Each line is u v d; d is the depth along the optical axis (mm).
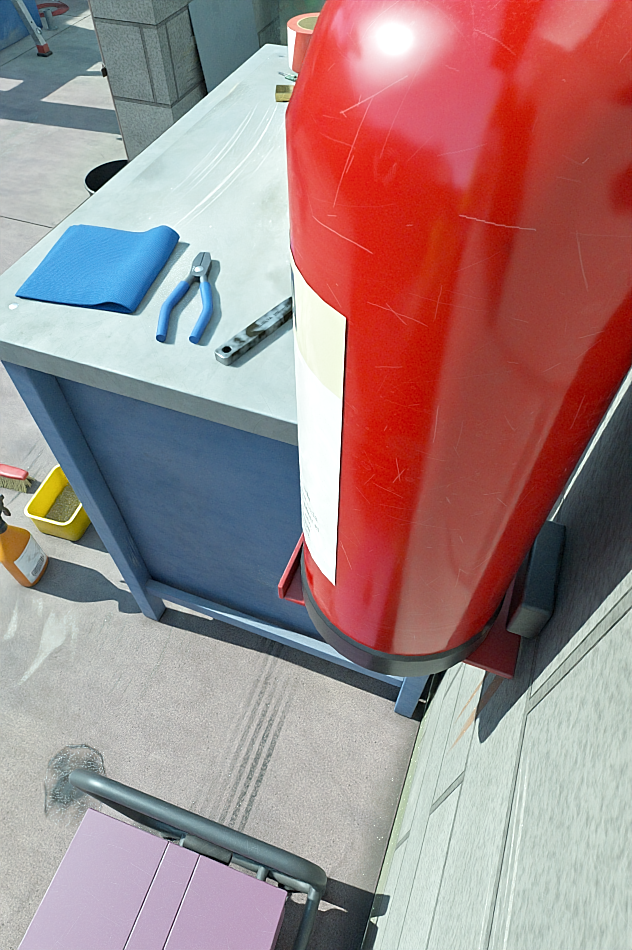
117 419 890
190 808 1226
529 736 339
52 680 1386
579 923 199
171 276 803
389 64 153
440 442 226
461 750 587
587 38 139
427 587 319
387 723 1320
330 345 222
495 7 142
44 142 2987
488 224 157
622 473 312
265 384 679
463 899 381
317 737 1304
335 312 208
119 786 837
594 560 315
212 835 799
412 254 171
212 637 1443
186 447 879
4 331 740
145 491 1038
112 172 2345
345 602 371
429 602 334
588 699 258
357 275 189
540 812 277
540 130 145
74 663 1409
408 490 255
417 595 328
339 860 1169
